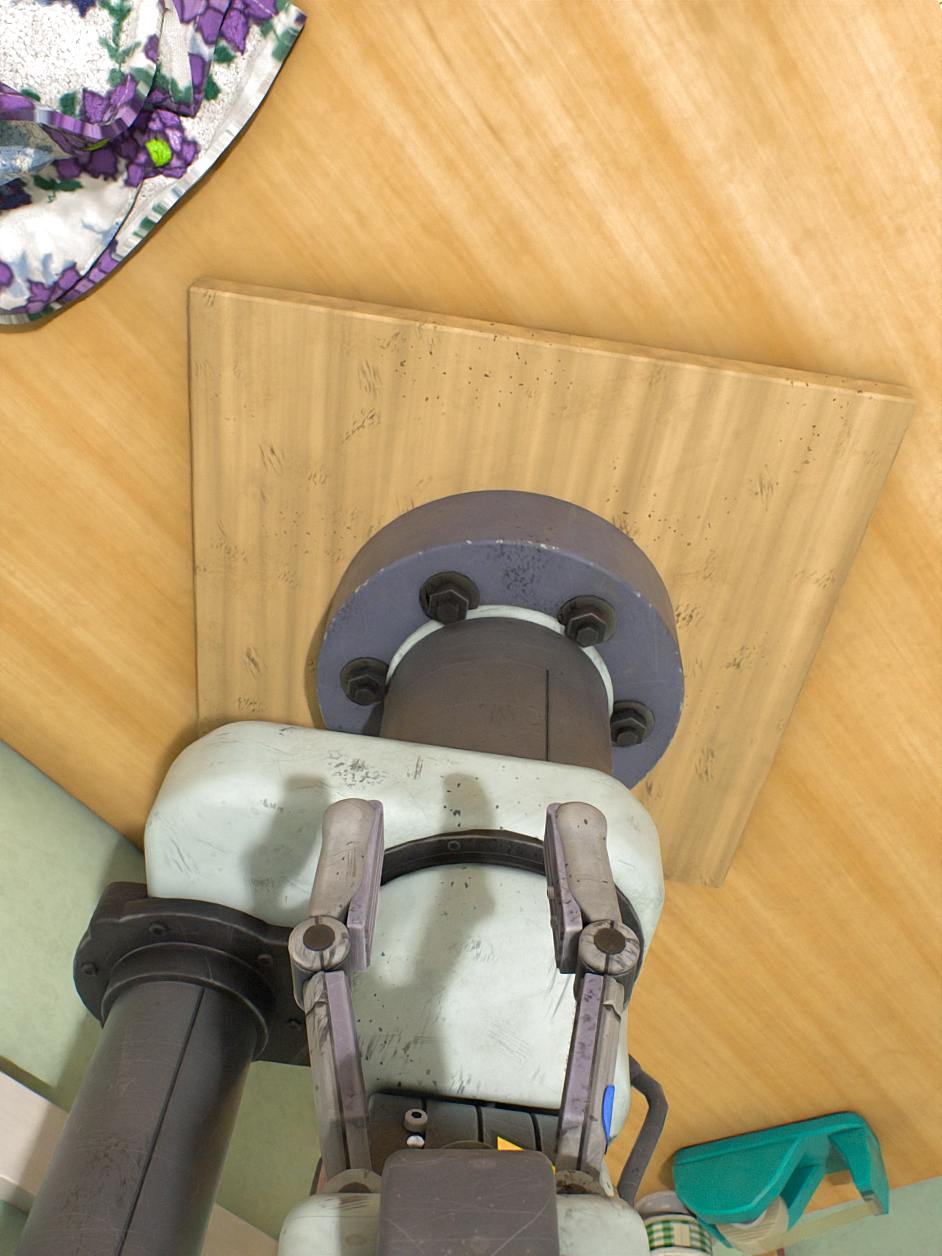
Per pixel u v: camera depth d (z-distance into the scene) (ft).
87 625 1.808
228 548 1.630
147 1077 1.078
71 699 1.907
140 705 1.905
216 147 1.308
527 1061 0.999
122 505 1.666
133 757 1.981
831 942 2.172
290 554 1.629
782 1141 2.533
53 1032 1.785
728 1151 2.579
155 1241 0.969
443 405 1.473
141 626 1.802
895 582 1.668
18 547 1.723
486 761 1.176
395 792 1.117
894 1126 2.545
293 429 1.507
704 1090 2.503
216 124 1.319
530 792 1.145
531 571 1.448
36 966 1.819
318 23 1.265
